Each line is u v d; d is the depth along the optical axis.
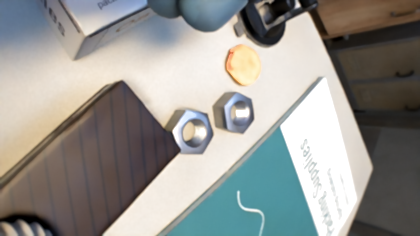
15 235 0.080
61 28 0.115
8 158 0.122
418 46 1.240
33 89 0.131
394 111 1.673
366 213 1.321
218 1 0.059
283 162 0.237
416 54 1.276
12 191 0.091
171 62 0.181
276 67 0.246
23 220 0.093
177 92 0.183
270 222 0.227
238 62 0.205
